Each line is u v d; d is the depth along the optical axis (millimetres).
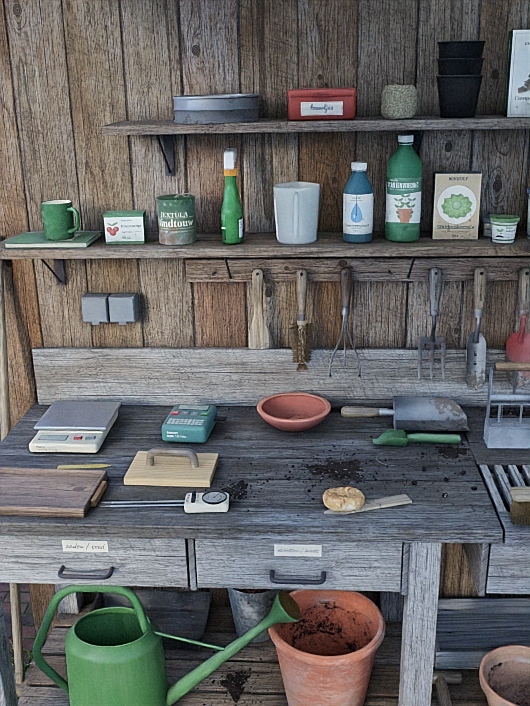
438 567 1674
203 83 1995
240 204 1956
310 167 2047
